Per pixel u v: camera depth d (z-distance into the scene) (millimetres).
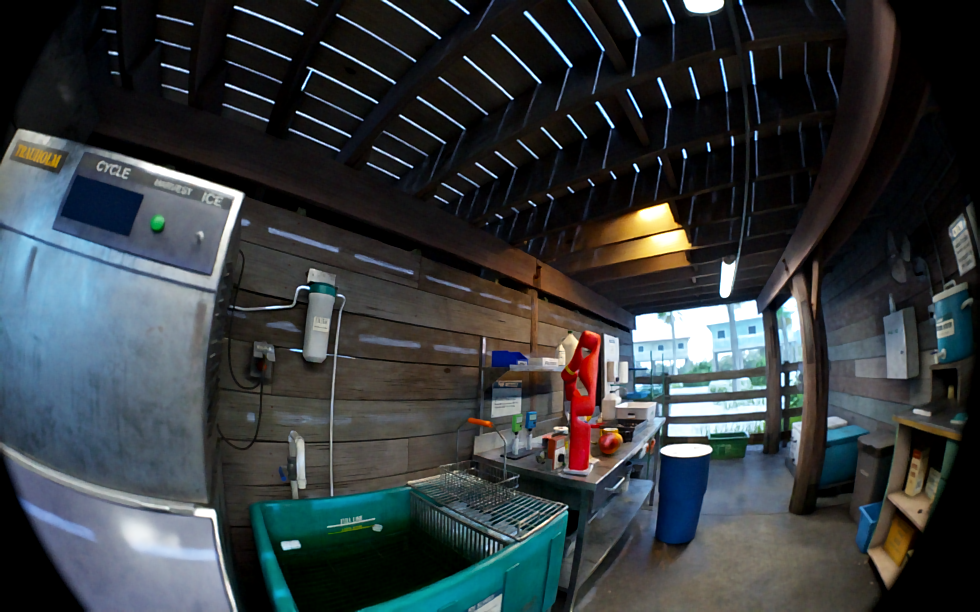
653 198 1345
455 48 657
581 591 1038
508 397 1839
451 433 1464
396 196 1391
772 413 2387
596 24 557
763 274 2132
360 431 1113
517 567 601
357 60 863
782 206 1069
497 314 1882
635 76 670
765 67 550
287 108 902
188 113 640
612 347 3022
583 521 956
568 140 1284
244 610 246
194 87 568
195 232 369
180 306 344
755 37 367
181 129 628
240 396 791
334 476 980
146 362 278
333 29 692
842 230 814
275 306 931
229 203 421
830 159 560
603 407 2357
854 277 1232
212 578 179
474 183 1730
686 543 1246
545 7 640
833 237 948
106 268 227
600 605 887
